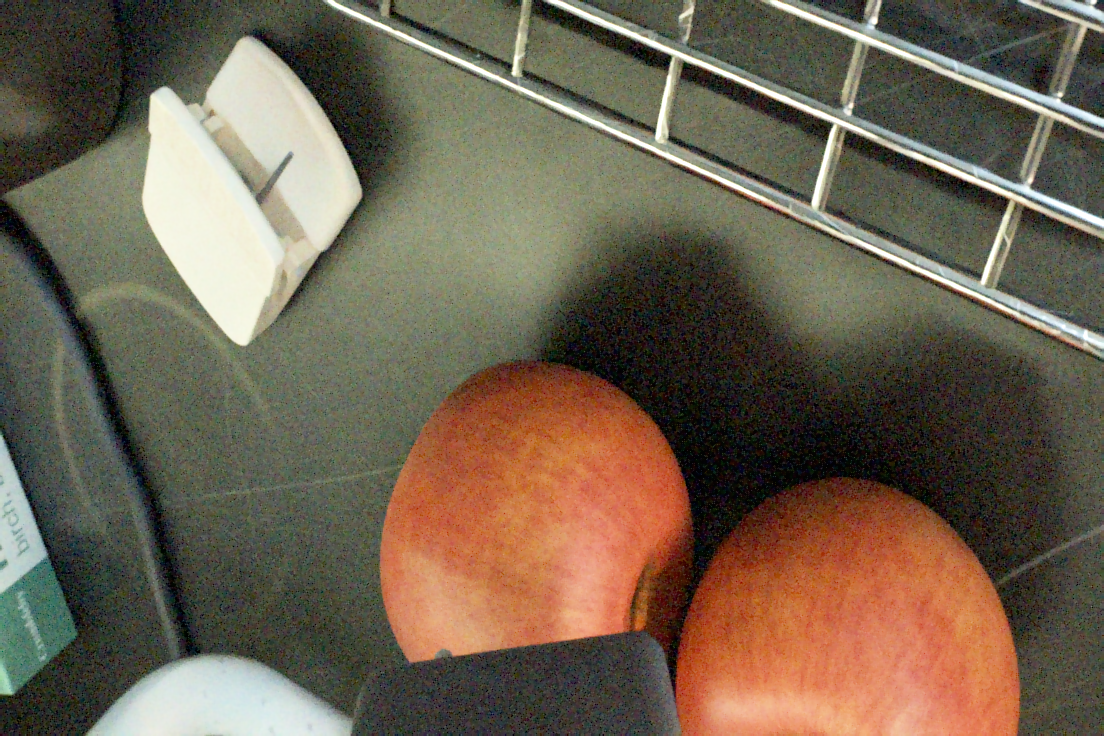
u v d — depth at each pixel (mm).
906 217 220
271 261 255
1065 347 215
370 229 278
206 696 255
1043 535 229
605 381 241
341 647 333
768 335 241
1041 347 217
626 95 237
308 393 305
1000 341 220
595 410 228
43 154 282
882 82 214
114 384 339
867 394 235
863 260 227
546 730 106
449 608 219
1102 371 213
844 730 198
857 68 199
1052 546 229
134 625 374
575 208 251
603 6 233
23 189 329
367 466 304
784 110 224
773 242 234
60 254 331
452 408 234
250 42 271
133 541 360
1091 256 208
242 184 253
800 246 231
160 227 295
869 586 202
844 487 222
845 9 212
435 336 280
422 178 266
